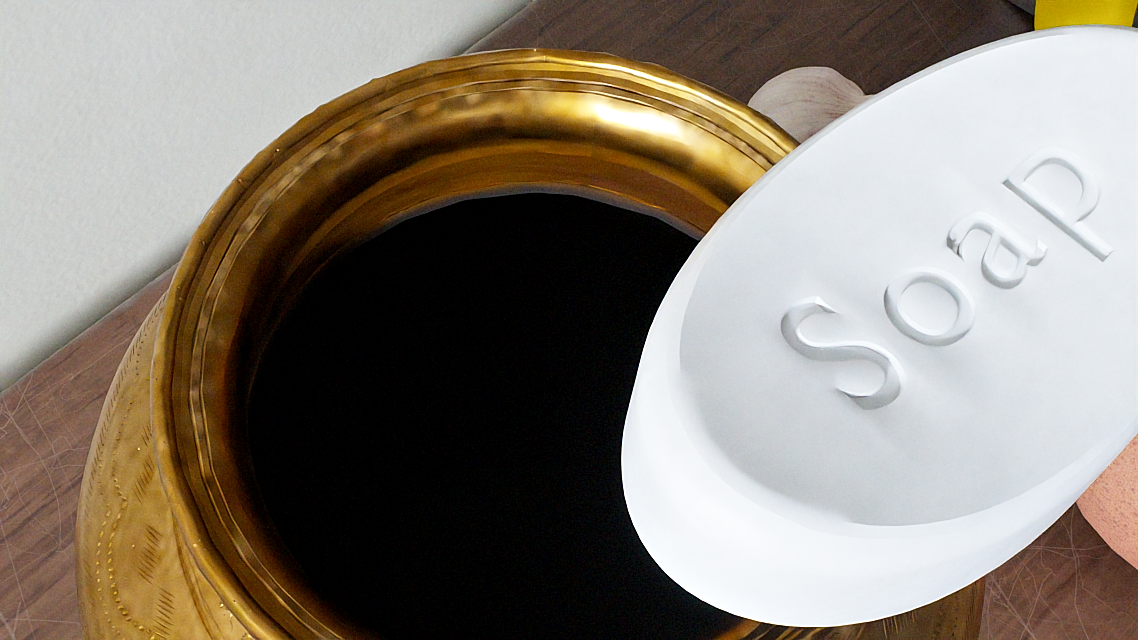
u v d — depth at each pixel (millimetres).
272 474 301
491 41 386
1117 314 180
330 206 223
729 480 157
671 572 172
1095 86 191
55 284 368
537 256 311
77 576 241
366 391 313
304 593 192
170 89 348
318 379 306
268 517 202
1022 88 192
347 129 222
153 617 224
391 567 313
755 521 156
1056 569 326
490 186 246
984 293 181
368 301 307
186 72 348
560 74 227
